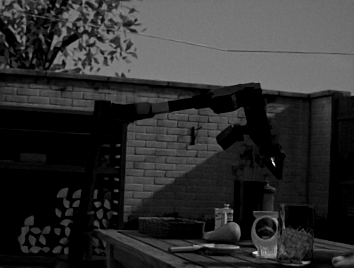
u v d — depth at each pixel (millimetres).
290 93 7714
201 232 2350
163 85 7275
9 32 8843
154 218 2520
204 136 7422
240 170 7525
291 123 7739
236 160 7517
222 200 7446
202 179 7391
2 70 6775
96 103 1592
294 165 7726
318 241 2357
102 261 1568
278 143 1528
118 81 7130
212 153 7437
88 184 1585
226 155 7483
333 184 7278
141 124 7216
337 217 7193
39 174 6874
